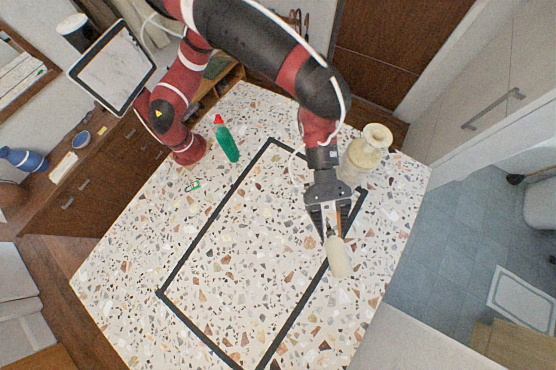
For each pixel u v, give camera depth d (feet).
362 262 2.201
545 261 4.102
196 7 0.748
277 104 3.208
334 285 2.139
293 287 2.173
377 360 2.089
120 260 2.447
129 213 2.704
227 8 0.721
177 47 4.832
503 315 3.806
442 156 2.969
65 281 5.025
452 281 4.213
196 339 2.031
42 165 3.162
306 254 2.300
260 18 0.729
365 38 4.612
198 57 1.675
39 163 3.095
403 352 1.821
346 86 0.839
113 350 4.262
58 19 2.672
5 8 2.167
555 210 3.803
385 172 2.593
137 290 2.282
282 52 0.757
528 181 4.876
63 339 4.420
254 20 0.727
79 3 2.742
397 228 2.302
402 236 2.259
